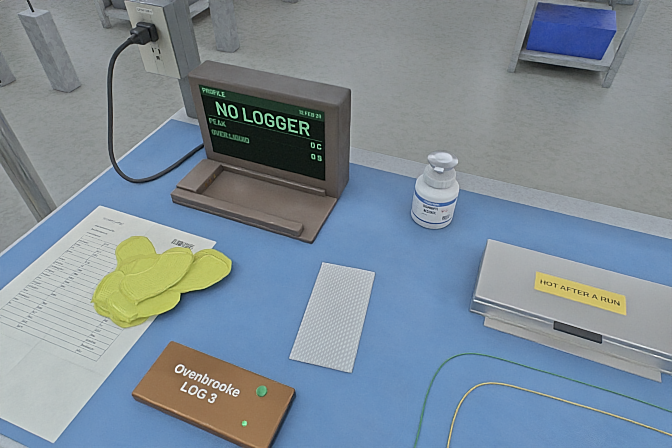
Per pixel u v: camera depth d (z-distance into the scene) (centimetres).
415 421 48.7
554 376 52.4
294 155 70.1
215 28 309.2
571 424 48.7
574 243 67.0
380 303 59.4
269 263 64.2
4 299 59.8
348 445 47.0
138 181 75.8
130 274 60.2
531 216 71.1
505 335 56.1
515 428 48.3
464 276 62.6
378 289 61.0
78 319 57.7
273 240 67.3
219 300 59.7
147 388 49.6
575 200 74.0
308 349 54.5
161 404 48.4
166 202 73.2
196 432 47.9
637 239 67.7
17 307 59.0
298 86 65.4
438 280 62.1
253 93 65.5
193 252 65.6
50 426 48.4
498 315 56.7
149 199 73.7
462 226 69.5
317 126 64.9
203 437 47.6
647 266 64.0
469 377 52.2
